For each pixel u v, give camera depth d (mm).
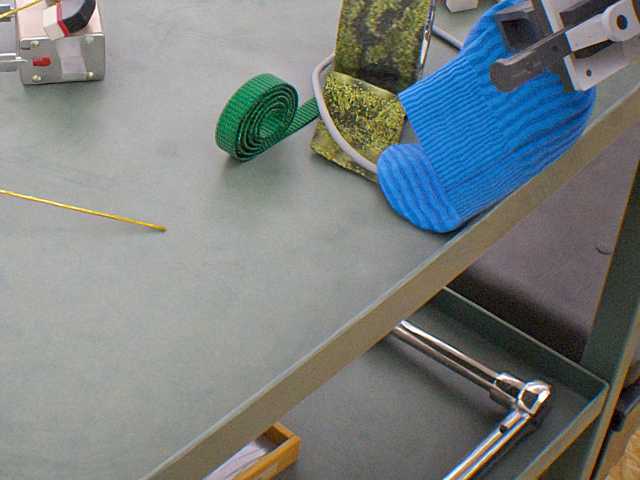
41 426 598
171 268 677
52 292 664
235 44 828
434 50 824
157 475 546
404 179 712
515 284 1200
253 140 745
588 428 1023
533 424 970
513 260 1223
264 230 699
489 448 941
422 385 1026
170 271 676
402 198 706
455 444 979
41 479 574
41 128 765
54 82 797
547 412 976
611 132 747
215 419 601
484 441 947
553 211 1274
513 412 967
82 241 693
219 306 656
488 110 659
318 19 850
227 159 743
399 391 1022
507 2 653
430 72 806
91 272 675
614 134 752
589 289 1190
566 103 649
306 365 597
